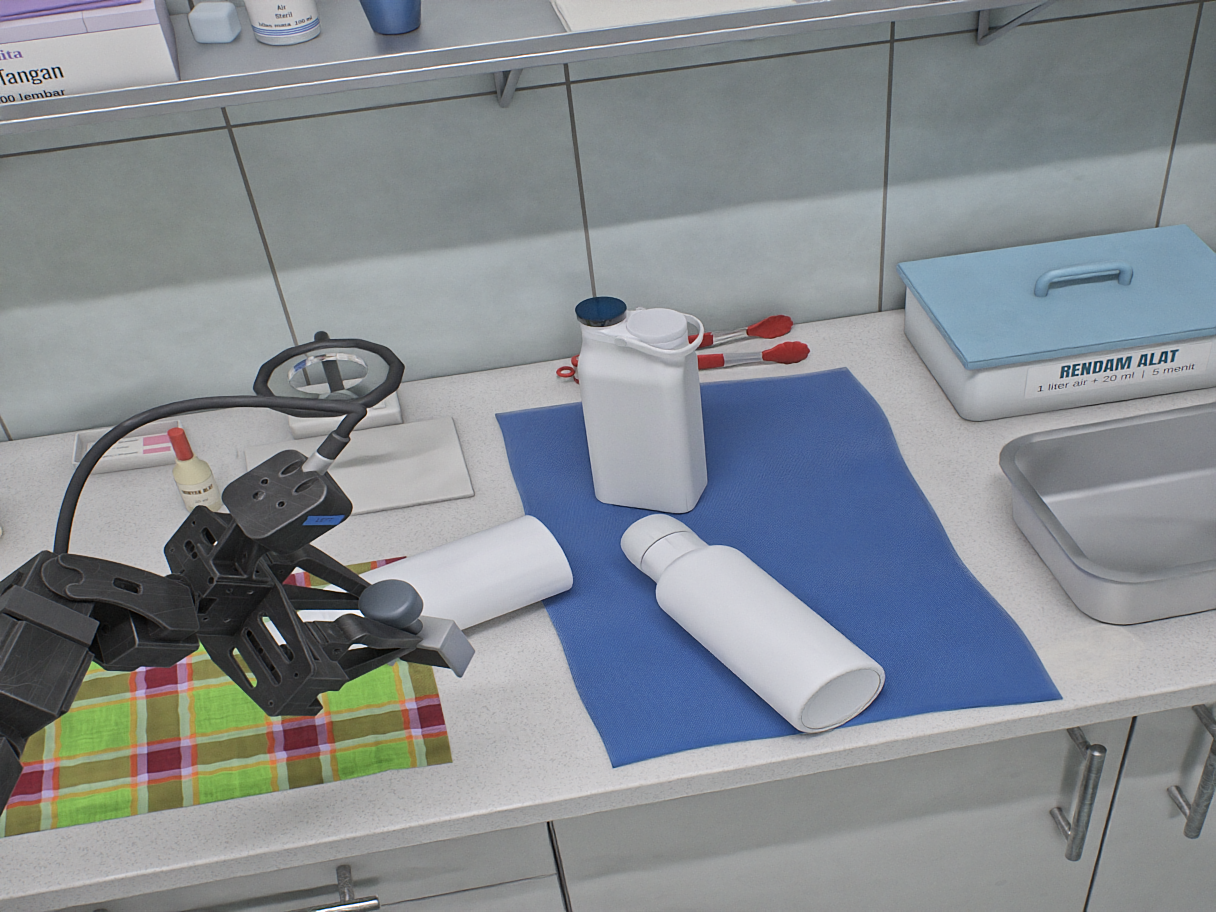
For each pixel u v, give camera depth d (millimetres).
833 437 1400
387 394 1292
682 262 1468
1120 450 1300
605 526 1323
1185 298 1400
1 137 1252
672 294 1493
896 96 1382
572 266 1448
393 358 1322
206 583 833
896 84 1374
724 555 1187
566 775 1121
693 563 1181
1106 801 1329
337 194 1347
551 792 1110
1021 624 1212
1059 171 1475
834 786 1233
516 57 1114
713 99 1350
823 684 1088
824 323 1543
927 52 1357
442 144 1331
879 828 1291
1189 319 1374
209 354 1441
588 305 1222
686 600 1171
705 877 1294
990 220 1502
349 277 1410
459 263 1422
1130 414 1406
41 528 1364
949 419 1414
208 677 1213
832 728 1139
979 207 1488
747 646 1128
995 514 1312
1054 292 1418
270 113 1281
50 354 1409
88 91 1081
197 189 1318
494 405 1467
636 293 1484
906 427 1409
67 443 1457
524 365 1514
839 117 1387
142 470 1419
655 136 1365
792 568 1272
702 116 1360
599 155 1368
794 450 1389
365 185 1346
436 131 1321
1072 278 1434
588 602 1252
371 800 1113
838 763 1140
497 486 1375
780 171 1416
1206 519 1289
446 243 1404
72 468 1427
